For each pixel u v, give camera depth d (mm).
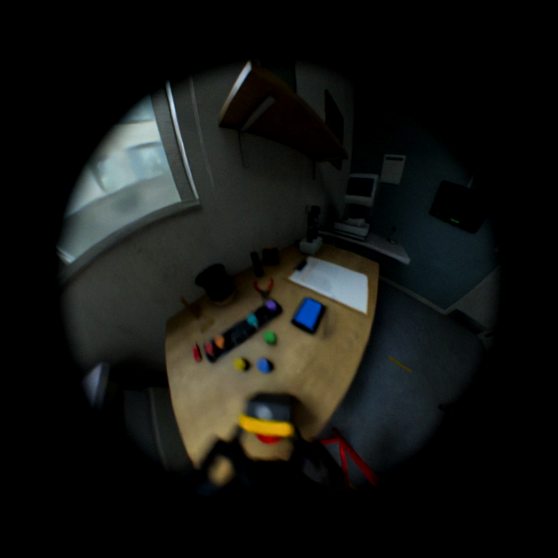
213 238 313
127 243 117
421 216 518
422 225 549
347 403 408
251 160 246
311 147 284
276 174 341
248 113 98
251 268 467
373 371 519
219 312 294
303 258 490
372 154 522
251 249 462
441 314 589
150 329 224
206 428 77
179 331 237
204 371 163
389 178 562
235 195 289
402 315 792
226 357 194
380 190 715
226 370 171
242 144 186
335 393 126
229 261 406
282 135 206
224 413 105
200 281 273
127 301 148
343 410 380
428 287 709
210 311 297
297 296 322
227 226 330
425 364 364
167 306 265
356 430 256
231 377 161
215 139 139
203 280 289
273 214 451
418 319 687
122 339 135
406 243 783
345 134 427
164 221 175
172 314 288
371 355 616
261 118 121
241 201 316
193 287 327
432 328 542
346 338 205
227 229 336
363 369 555
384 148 402
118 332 125
